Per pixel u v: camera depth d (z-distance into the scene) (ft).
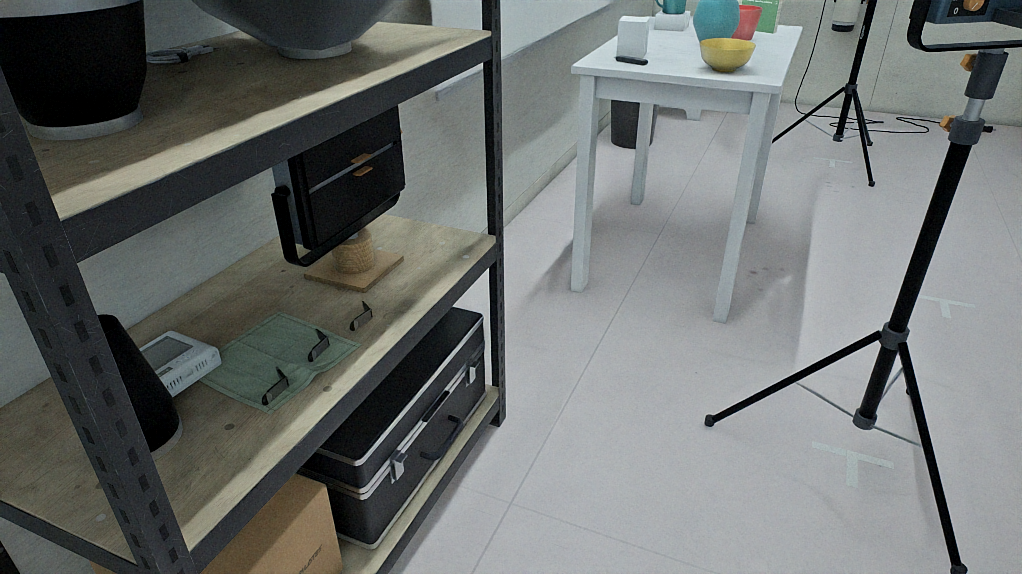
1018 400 5.876
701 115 12.974
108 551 2.576
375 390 4.304
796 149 11.328
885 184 10.020
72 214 1.878
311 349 3.662
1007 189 9.840
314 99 2.837
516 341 6.659
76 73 2.263
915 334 6.731
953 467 5.213
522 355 6.463
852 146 11.442
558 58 9.422
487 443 5.457
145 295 3.937
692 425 5.626
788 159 10.927
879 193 9.736
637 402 5.876
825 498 4.959
